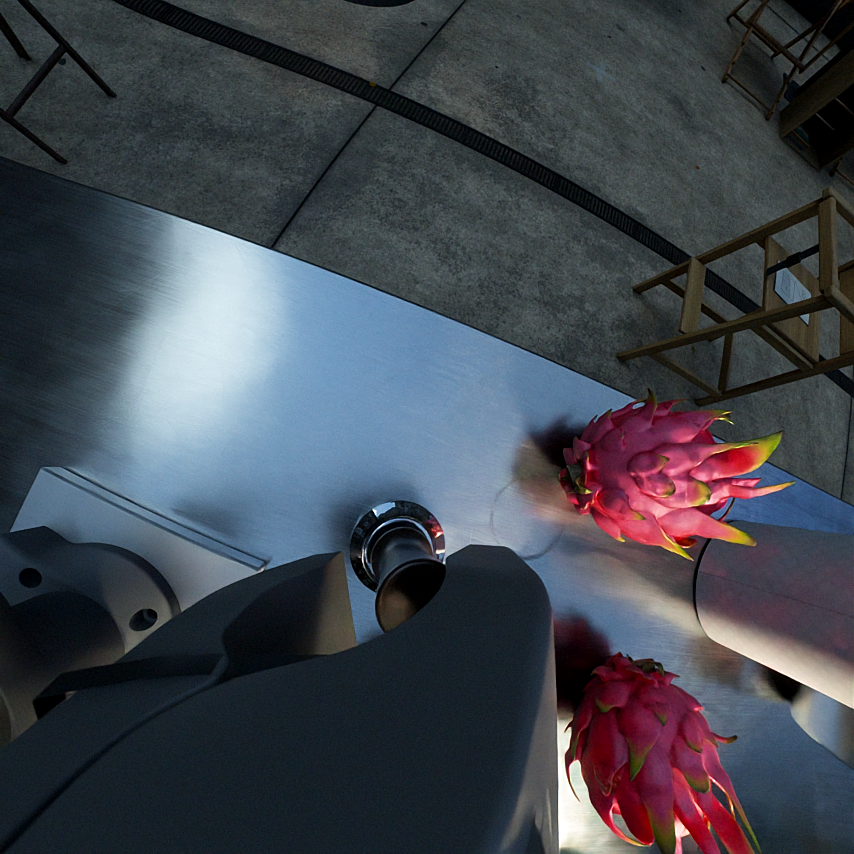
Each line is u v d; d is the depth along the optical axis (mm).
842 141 1912
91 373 180
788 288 897
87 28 1037
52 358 176
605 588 235
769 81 2052
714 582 237
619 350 1359
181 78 1096
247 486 193
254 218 1099
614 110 1565
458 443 223
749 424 1497
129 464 180
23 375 171
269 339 205
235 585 80
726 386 1286
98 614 134
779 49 1794
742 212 1706
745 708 254
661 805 130
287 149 1153
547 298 1310
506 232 1307
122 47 1058
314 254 1130
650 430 171
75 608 127
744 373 1529
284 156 1148
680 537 177
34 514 153
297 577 87
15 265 175
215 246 204
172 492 183
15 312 173
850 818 269
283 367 205
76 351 179
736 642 219
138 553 164
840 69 1695
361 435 211
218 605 67
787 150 1963
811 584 176
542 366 244
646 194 1524
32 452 168
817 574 176
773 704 263
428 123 1292
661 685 180
